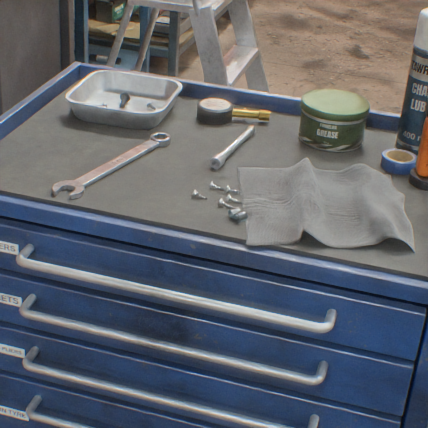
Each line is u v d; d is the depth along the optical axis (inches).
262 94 54.68
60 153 47.46
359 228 41.85
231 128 52.00
